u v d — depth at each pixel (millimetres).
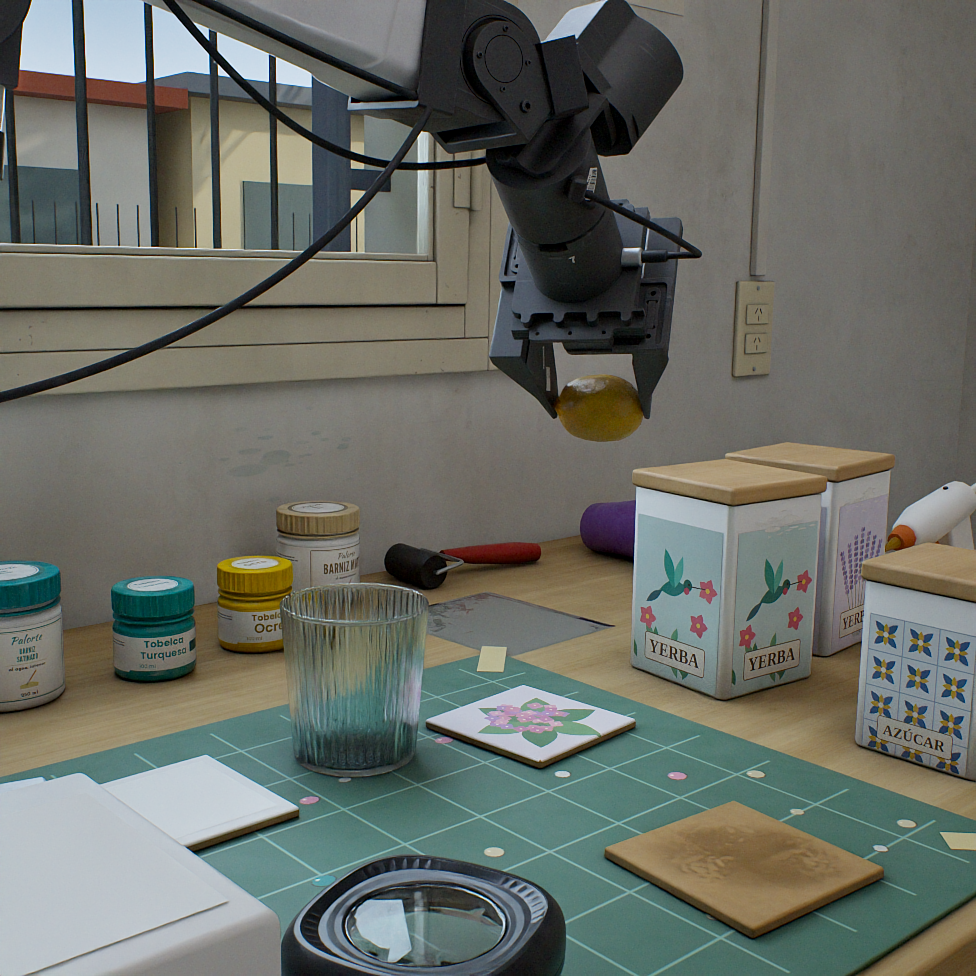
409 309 1177
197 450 1061
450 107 589
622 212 653
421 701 824
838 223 1648
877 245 1717
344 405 1157
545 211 654
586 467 1387
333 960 423
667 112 1397
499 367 763
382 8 574
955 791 698
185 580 890
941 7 1744
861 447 1760
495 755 733
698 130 1436
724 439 1547
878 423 1781
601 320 722
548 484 1351
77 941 346
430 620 1025
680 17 1390
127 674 862
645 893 572
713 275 1490
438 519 1252
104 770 703
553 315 729
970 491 1093
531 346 764
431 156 1167
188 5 543
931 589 714
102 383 984
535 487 1338
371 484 1190
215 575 1090
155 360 1011
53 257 936
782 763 727
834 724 800
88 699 827
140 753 729
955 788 703
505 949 437
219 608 935
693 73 1417
